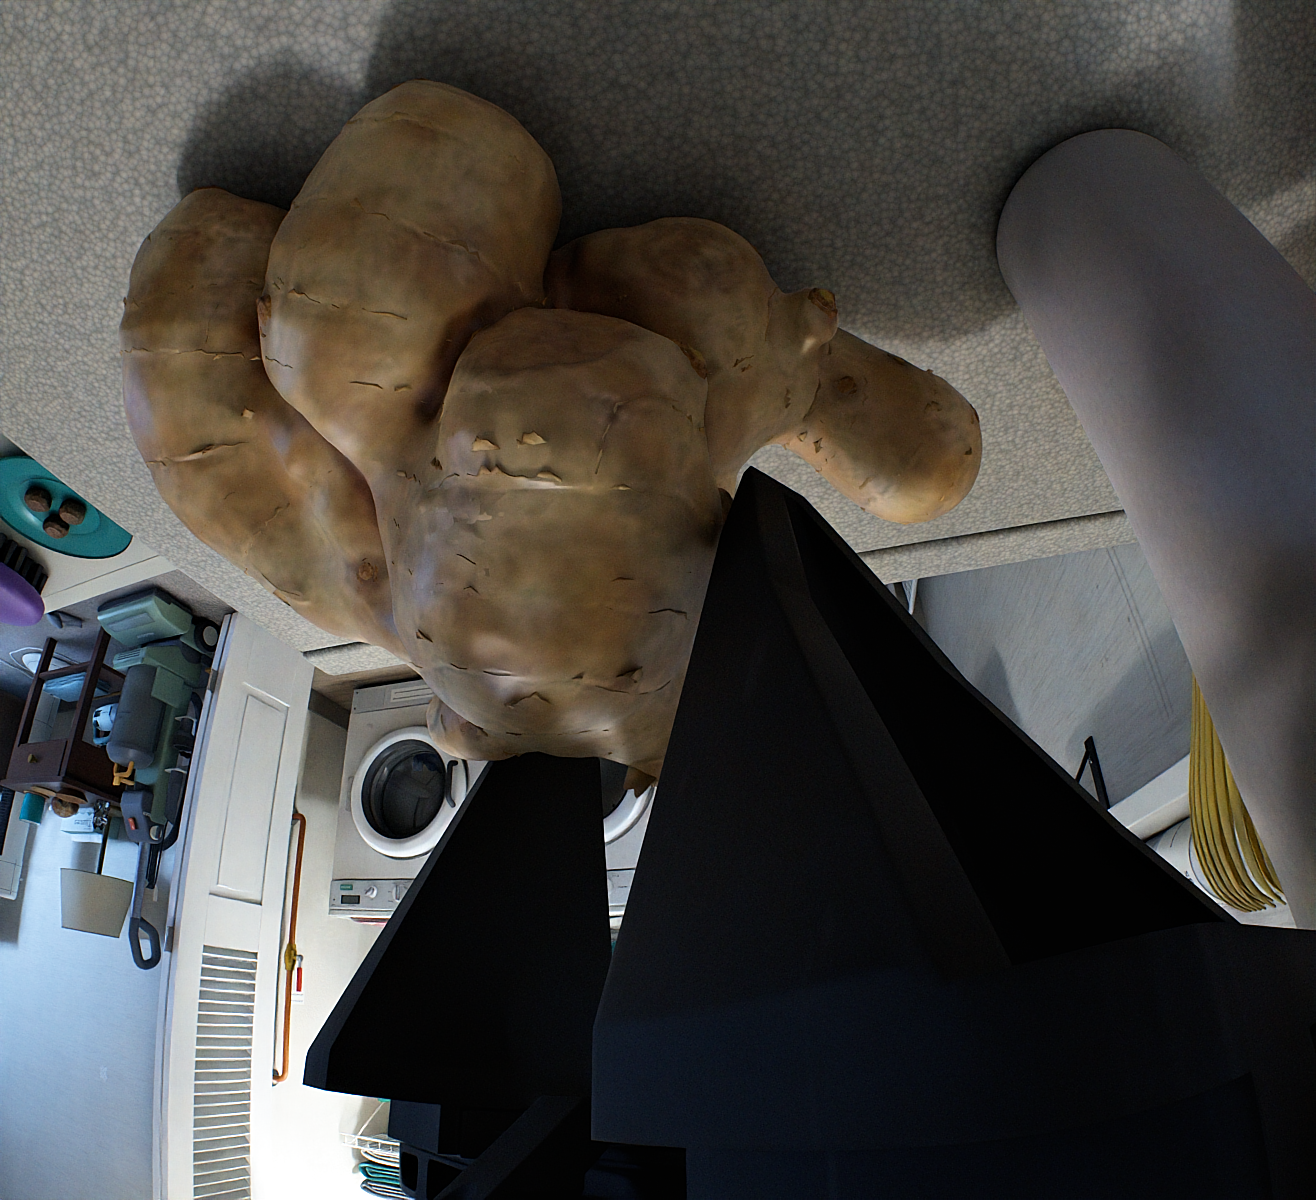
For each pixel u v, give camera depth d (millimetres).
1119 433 80
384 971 92
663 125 92
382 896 2066
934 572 211
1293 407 57
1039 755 59
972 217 105
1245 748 61
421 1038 91
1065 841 54
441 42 77
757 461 163
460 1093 89
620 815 1958
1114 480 86
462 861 106
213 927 1604
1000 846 59
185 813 1661
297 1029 2021
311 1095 1976
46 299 102
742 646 52
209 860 1654
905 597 1743
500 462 65
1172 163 77
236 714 1874
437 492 72
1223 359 64
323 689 2523
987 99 85
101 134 77
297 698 2150
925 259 113
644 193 102
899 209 105
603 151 95
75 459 142
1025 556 204
